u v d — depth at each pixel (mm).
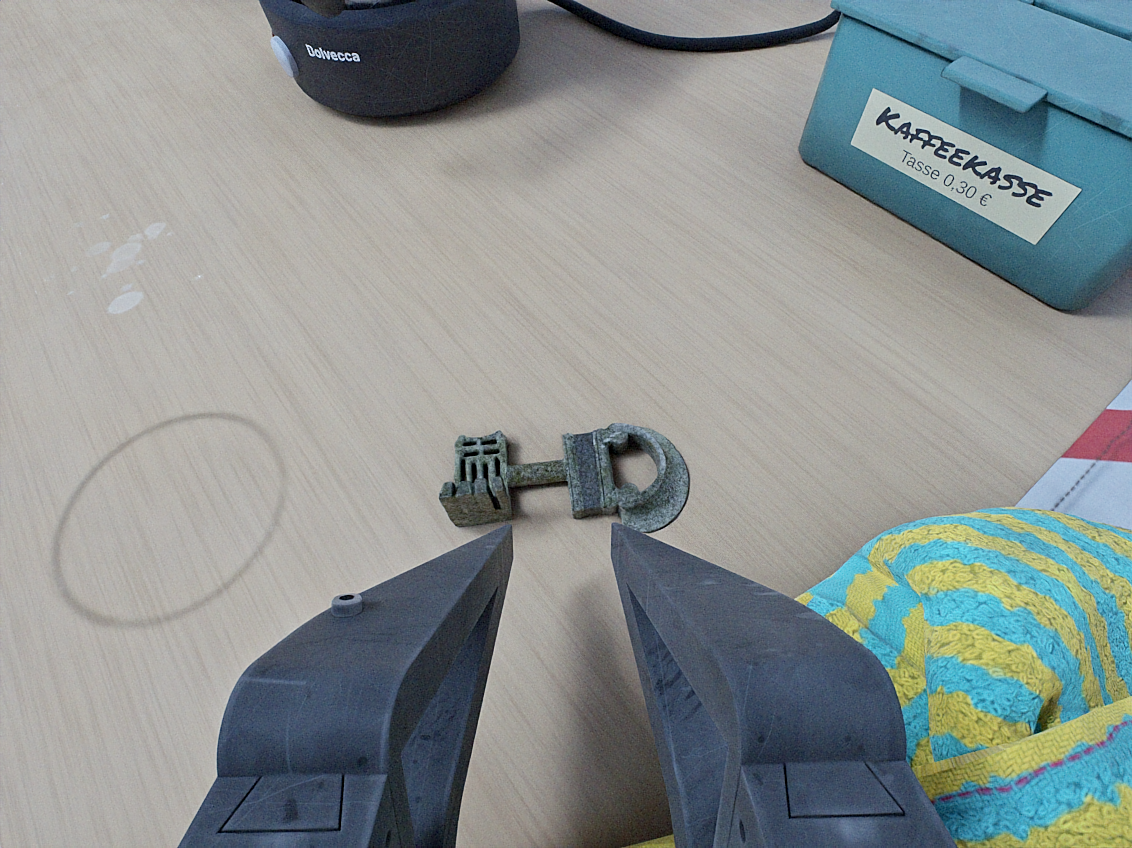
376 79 257
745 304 211
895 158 215
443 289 222
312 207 250
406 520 174
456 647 92
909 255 220
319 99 276
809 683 67
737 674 68
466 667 110
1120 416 180
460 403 195
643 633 116
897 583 139
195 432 194
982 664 105
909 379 191
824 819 60
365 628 80
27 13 357
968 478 173
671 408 190
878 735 65
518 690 149
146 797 141
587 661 152
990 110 182
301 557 170
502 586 131
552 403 193
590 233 234
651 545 120
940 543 125
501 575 129
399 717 67
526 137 269
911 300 208
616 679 149
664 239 230
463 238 236
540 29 318
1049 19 185
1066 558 124
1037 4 193
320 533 173
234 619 161
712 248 226
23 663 158
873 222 229
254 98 296
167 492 183
